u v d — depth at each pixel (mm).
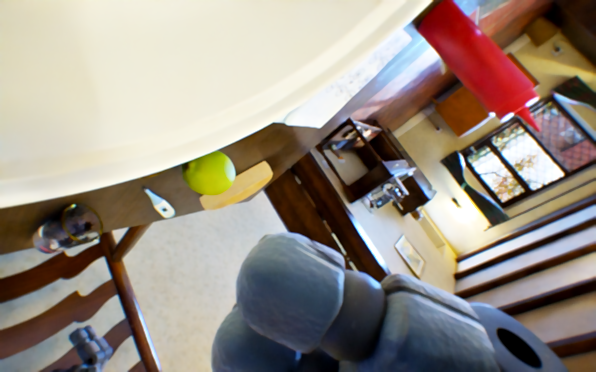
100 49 125
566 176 3968
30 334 584
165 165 143
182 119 136
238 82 145
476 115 3846
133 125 127
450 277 3632
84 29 122
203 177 331
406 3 144
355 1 139
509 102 342
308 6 143
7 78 104
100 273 862
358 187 2627
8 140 100
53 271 652
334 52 150
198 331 977
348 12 141
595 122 3594
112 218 402
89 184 123
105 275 869
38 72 111
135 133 126
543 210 3947
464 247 4499
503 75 341
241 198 561
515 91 336
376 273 2416
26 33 111
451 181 4500
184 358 895
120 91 126
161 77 135
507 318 50
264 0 144
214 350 55
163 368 838
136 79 130
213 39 143
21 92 106
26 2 109
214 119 144
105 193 337
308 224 2669
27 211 289
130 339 820
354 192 2652
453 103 3972
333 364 54
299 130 492
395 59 449
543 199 3935
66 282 789
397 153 3734
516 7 2799
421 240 3670
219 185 345
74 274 675
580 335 1694
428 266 3267
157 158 141
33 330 590
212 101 142
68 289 783
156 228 1089
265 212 1670
